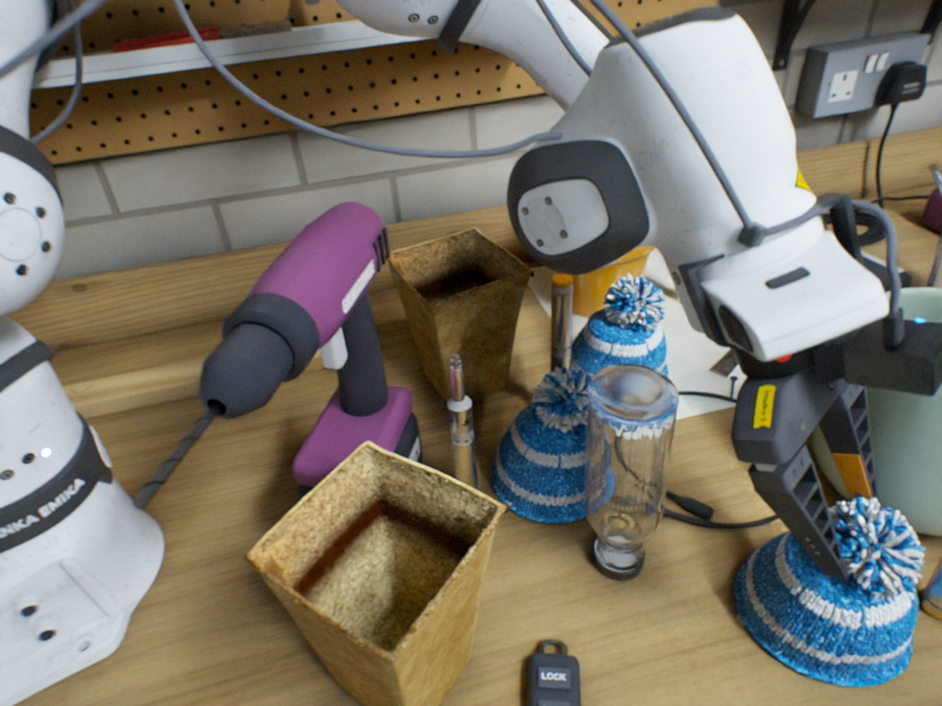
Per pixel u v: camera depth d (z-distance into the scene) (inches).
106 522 20.60
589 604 20.41
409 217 35.69
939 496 19.47
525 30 19.94
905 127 40.47
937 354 13.51
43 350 18.62
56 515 18.86
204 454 26.87
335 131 32.34
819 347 15.47
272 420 28.22
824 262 13.71
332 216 19.25
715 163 13.36
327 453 20.97
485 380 27.88
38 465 18.24
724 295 14.27
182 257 33.89
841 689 17.98
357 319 19.97
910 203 40.05
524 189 16.67
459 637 17.31
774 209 14.17
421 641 14.71
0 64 15.67
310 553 17.04
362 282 18.63
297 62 29.51
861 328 15.01
